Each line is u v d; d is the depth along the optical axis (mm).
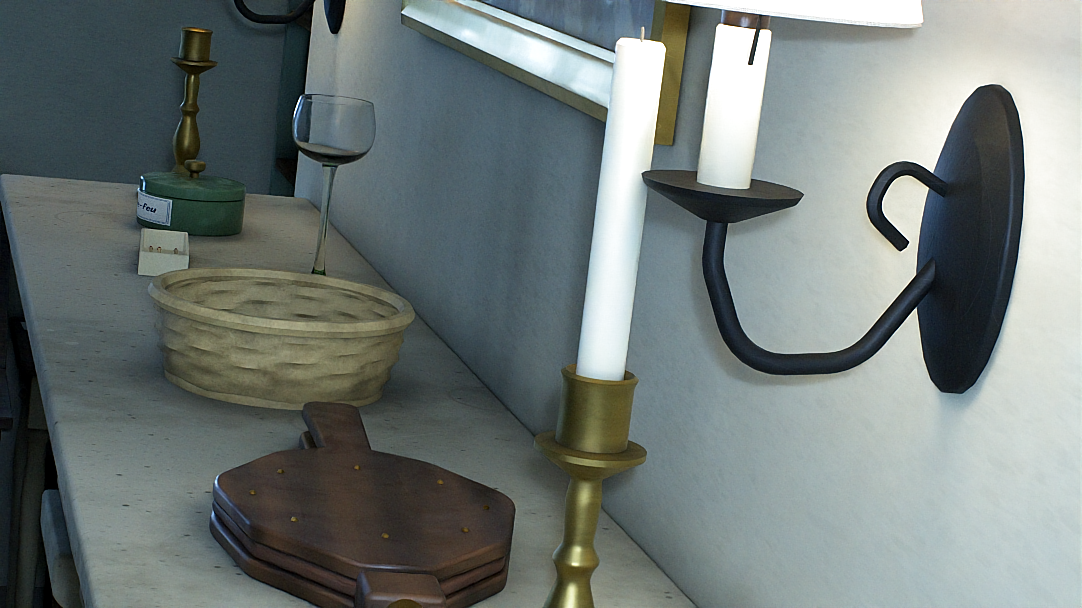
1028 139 1003
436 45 2115
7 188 2501
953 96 1077
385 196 2287
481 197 1918
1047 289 978
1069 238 962
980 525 1022
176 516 1397
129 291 2040
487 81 1924
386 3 2345
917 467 1087
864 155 1170
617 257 1022
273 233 2427
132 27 4889
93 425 1580
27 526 4664
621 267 1024
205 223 2354
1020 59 1015
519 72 1749
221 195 2357
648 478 1460
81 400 1643
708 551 1348
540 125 1758
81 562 1314
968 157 1023
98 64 4887
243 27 4950
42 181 2576
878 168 1153
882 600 1115
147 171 4963
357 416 1564
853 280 1173
